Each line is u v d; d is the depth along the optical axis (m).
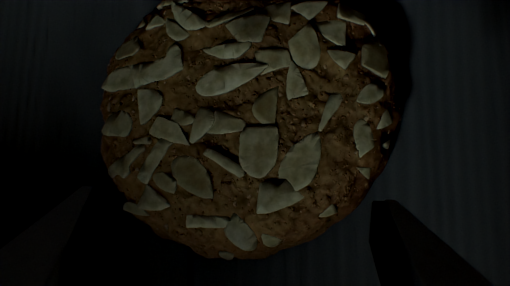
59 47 0.261
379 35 0.244
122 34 0.259
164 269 0.236
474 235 0.224
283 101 0.226
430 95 0.237
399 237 0.156
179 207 0.225
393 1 0.247
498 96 0.234
